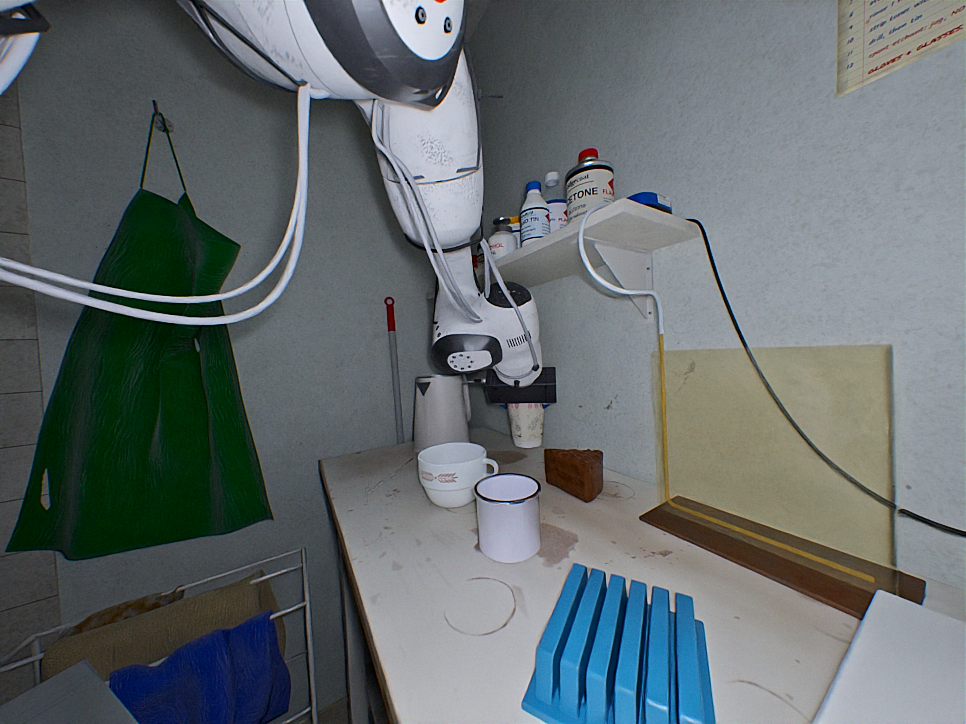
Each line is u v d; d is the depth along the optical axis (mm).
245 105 846
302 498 910
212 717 546
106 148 711
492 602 323
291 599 893
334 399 956
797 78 398
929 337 327
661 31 533
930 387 328
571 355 741
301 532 908
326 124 951
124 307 199
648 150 562
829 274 384
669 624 264
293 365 900
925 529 335
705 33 480
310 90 216
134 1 737
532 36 793
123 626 601
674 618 286
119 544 671
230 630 598
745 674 242
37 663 624
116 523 672
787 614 292
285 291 891
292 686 893
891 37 336
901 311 341
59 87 676
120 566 718
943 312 319
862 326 364
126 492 689
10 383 635
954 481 319
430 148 287
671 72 523
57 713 247
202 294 704
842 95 366
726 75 460
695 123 497
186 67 784
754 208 441
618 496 535
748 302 453
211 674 557
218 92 817
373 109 245
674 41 517
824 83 379
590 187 549
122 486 683
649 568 360
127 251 691
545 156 778
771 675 240
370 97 228
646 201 450
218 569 809
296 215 234
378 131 286
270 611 641
